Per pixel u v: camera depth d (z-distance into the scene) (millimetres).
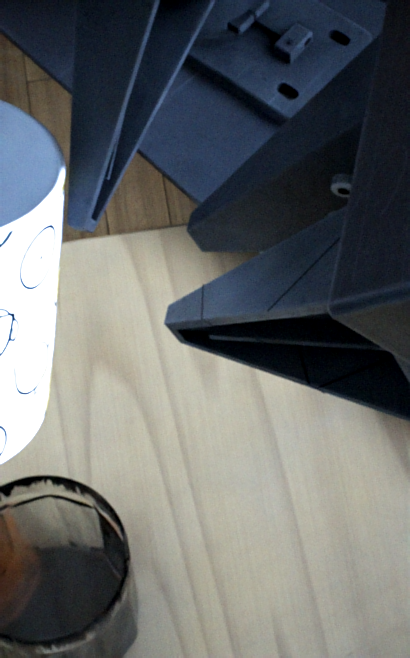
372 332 240
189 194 839
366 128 249
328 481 800
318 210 362
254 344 374
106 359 836
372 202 240
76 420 821
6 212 454
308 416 817
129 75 391
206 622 769
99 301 852
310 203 360
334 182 344
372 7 890
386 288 229
